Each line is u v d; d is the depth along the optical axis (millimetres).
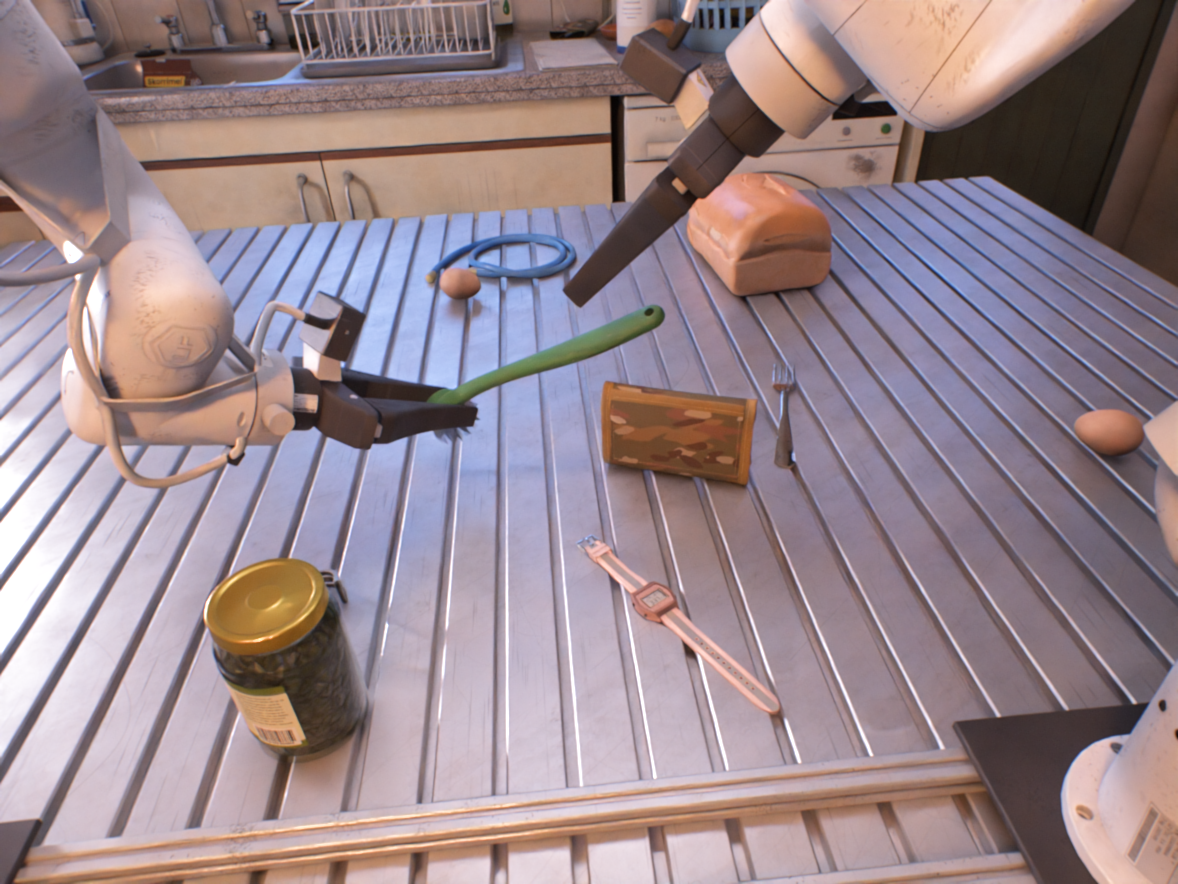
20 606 643
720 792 467
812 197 1384
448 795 494
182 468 791
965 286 1065
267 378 568
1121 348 913
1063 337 940
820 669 561
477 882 450
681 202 483
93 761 524
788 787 468
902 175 1735
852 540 668
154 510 752
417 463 783
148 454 814
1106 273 1080
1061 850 427
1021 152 2293
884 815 485
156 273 457
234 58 1821
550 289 1111
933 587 621
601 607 617
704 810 471
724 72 1533
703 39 1607
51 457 828
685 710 537
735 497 721
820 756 506
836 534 675
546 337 992
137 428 514
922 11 355
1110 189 2382
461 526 702
